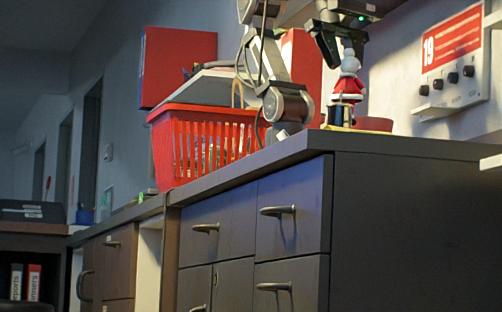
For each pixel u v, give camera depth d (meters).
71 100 9.741
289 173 2.601
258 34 3.149
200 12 5.654
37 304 5.141
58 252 5.529
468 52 2.889
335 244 2.388
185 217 3.496
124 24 7.615
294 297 2.510
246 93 4.560
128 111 7.258
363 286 2.392
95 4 8.476
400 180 2.429
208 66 4.535
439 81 3.006
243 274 2.882
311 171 2.464
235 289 2.939
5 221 5.462
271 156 2.615
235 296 2.935
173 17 6.222
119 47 7.731
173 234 3.594
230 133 3.705
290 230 2.567
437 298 2.423
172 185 3.694
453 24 2.980
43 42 9.665
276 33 3.942
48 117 11.177
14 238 5.493
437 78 3.047
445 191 2.447
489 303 2.445
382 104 3.433
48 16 8.855
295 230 2.535
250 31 3.161
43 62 9.927
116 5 7.964
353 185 2.407
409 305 2.409
